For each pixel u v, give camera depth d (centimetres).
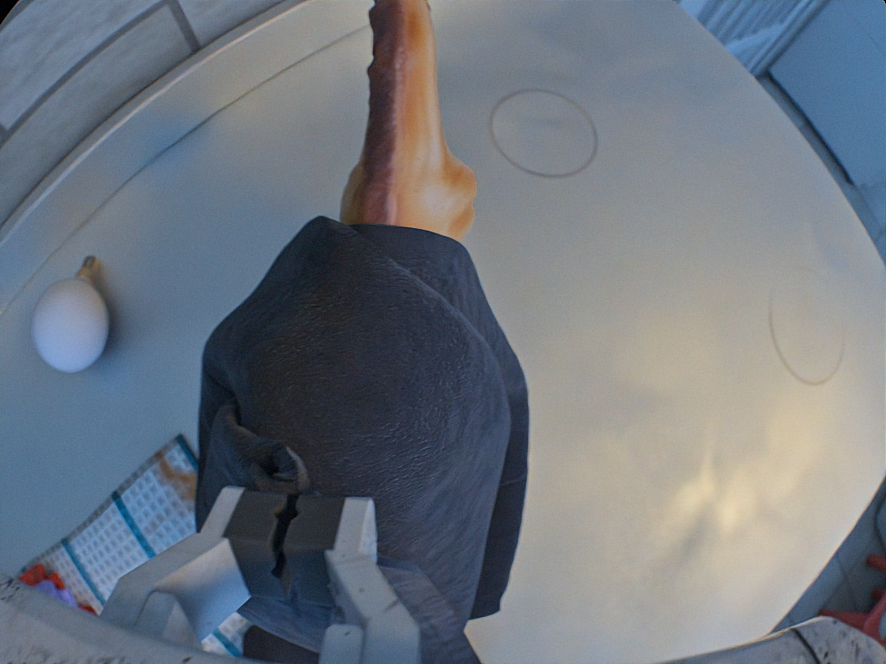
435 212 13.9
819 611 107.6
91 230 25.6
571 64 29.1
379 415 11.9
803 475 25.9
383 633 6.6
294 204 26.4
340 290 12.6
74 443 23.6
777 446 26.0
